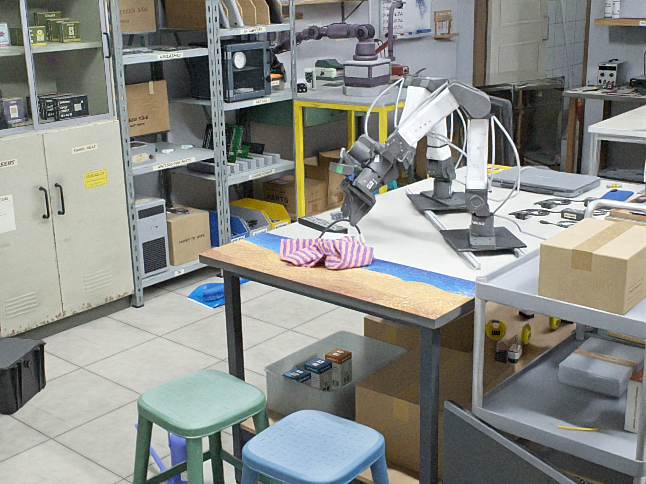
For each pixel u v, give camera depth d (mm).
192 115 4846
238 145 4667
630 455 1972
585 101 6144
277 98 4678
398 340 2967
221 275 4581
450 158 2872
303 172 4725
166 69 4656
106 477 2799
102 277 4000
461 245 2460
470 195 2463
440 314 2046
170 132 4749
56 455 2934
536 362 2412
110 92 3891
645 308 1949
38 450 2967
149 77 4581
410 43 6258
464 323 3067
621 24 5628
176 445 2596
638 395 2035
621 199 2966
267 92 4617
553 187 3063
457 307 2092
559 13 7871
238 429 2677
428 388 2150
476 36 6571
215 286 4363
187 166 4752
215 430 2216
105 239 3977
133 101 4326
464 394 2385
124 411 3217
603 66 5749
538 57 7196
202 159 4350
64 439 3033
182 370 3536
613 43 5922
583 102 6149
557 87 5806
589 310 1898
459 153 5473
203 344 3776
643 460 1905
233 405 2284
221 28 4393
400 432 2396
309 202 5093
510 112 4232
